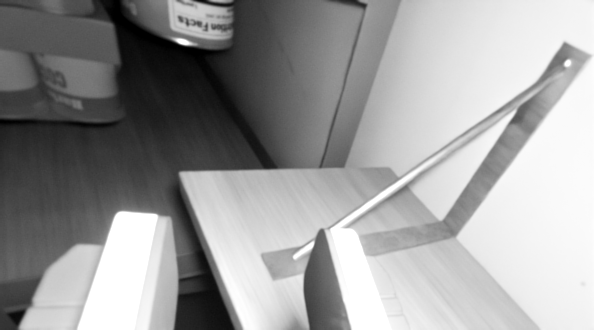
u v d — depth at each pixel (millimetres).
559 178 248
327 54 449
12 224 394
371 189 342
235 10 665
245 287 204
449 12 292
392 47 353
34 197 429
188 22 443
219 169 606
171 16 433
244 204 256
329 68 452
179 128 650
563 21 226
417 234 308
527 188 269
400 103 361
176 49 897
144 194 499
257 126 701
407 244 291
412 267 277
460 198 319
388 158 395
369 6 296
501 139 273
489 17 265
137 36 864
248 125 677
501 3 256
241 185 271
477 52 279
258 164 662
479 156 298
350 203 310
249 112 721
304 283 76
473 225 319
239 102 758
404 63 345
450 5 290
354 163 452
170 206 501
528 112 252
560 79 230
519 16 247
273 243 239
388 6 305
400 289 254
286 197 281
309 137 535
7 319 341
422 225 322
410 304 246
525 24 245
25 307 345
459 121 307
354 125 392
